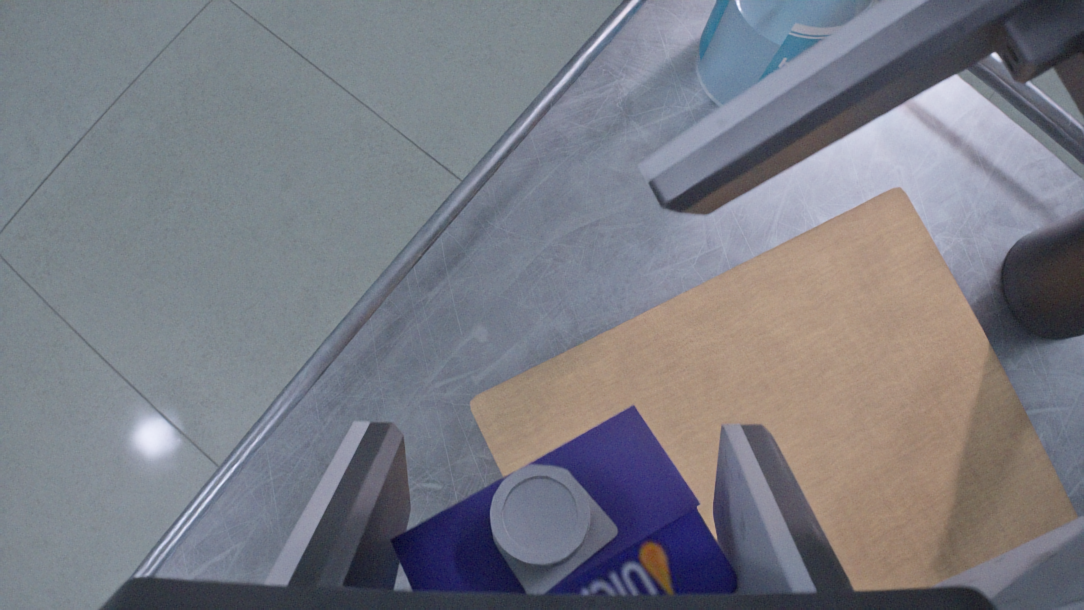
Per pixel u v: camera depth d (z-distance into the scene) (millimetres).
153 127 1349
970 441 431
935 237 456
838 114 103
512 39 1400
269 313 1297
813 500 422
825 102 102
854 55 99
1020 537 422
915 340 440
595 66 467
